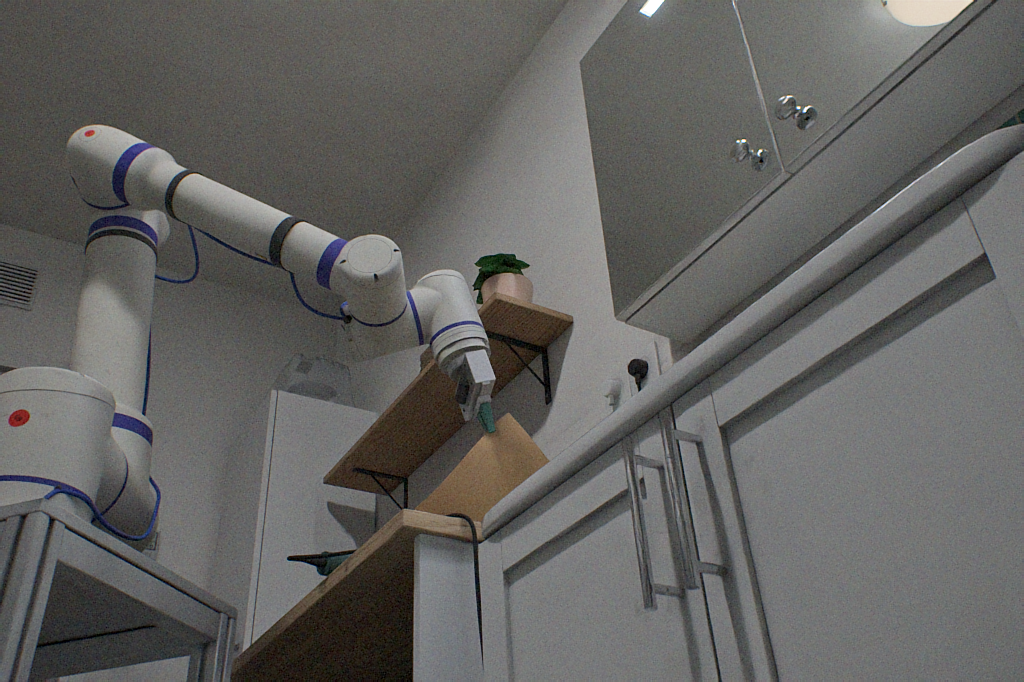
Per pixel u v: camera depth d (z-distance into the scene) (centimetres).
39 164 287.8
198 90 267.7
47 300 302.8
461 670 121.2
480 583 129.2
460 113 279.7
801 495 77.8
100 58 257.4
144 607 114.5
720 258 147.9
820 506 75.8
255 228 157.0
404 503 259.7
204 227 161.3
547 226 228.2
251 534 256.8
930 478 68.0
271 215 157.8
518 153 253.6
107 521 139.8
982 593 62.7
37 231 312.0
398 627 160.3
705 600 83.5
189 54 257.6
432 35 256.5
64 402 128.5
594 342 196.4
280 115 276.7
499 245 249.4
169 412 304.7
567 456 106.2
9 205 301.5
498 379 222.9
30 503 100.7
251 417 319.0
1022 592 60.5
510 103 266.9
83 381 131.8
